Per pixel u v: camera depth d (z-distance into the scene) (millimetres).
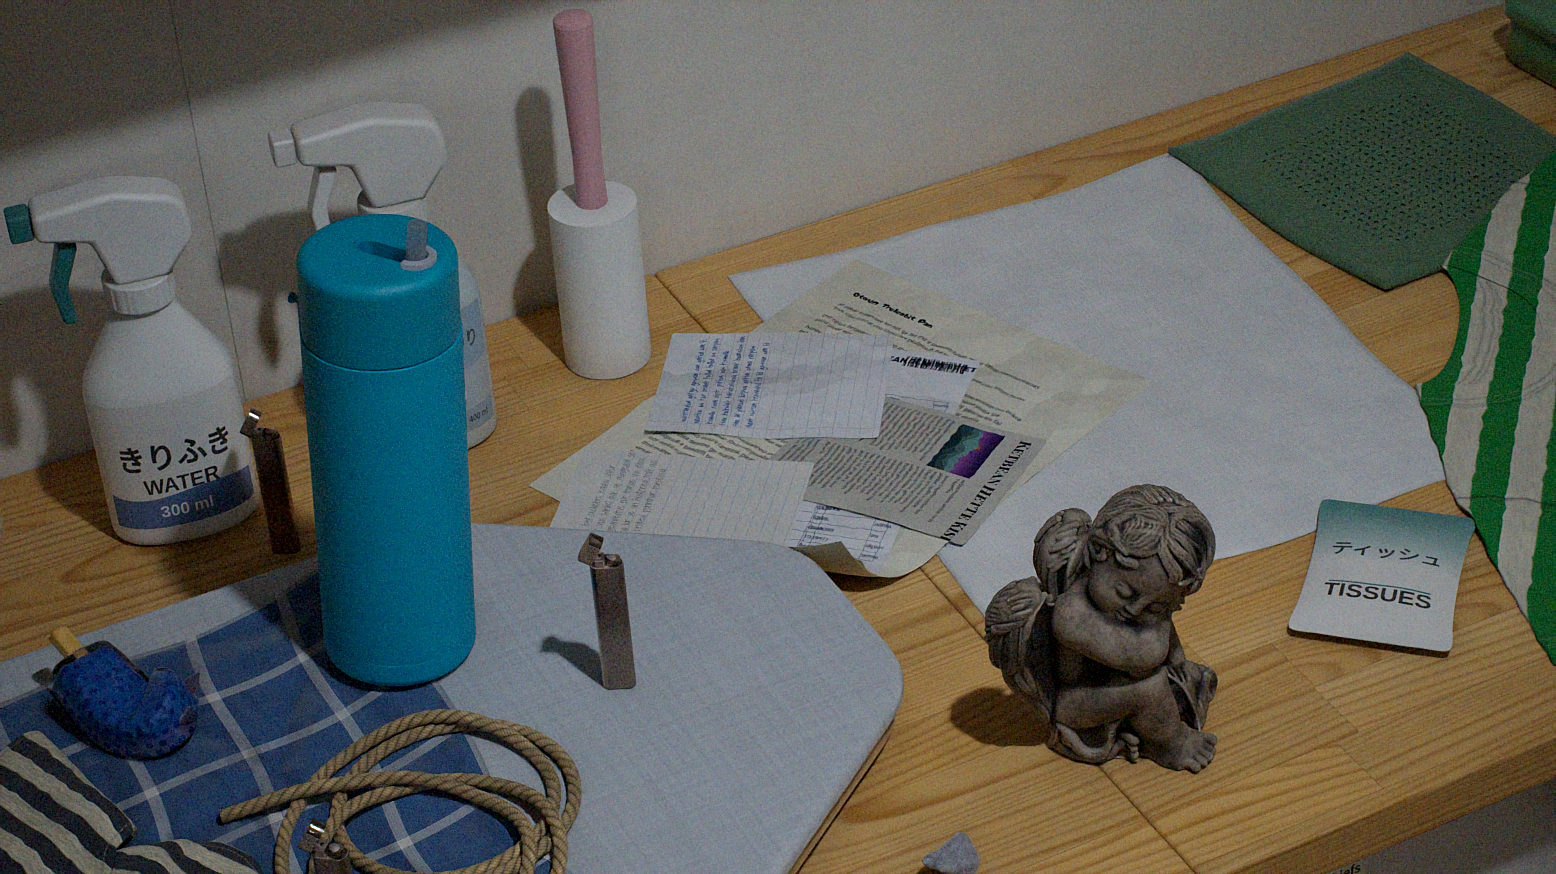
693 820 1394
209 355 1598
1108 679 1430
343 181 1711
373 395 1383
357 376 1379
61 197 1540
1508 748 1449
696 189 1823
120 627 1535
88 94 1614
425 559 1439
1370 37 2008
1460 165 1872
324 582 1463
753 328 1780
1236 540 1589
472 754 1439
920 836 1424
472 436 1692
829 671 1473
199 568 1625
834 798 1408
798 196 1861
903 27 1833
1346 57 1997
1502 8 2038
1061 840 1416
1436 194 1846
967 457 1661
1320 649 1516
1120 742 1453
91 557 1639
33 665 1514
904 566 1588
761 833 1384
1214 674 1482
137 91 1626
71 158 1628
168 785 1435
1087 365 1727
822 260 1834
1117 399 1698
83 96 1613
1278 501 1614
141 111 1633
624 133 1780
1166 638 1414
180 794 1429
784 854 1374
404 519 1422
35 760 1435
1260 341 1737
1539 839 1532
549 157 1765
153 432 1599
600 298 1714
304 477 1687
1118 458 1654
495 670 1489
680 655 1490
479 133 1735
